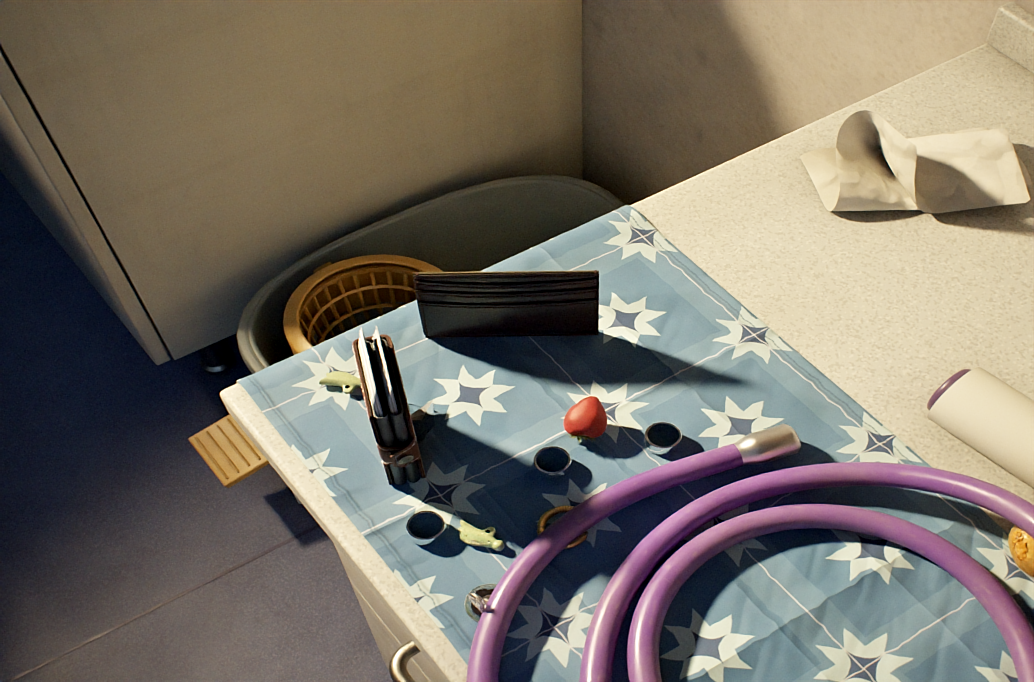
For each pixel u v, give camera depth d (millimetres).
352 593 1582
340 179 1546
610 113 1643
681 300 874
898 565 759
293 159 1476
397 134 1539
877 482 771
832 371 843
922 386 836
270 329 1555
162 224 1444
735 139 1440
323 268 1536
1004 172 925
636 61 1515
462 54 1494
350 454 803
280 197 1514
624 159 1686
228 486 1531
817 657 727
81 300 1843
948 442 812
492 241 1718
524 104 1625
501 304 818
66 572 1597
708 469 781
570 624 737
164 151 1363
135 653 1537
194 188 1428
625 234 907
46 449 1699
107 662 1530
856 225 917
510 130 1650
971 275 891
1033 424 770
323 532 1630
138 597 1578
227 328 1650
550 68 1599
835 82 1238
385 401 720
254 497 1659
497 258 1749
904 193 929
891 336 860
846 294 880
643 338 855
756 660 725
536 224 1705
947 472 758
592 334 855
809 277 889
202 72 1309
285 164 1476
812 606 744
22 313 1829
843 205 911
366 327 858
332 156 1508
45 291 1852
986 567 761
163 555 1611
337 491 788
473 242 1707
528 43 1541
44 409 1736
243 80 1346
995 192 918
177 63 1284
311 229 1589
